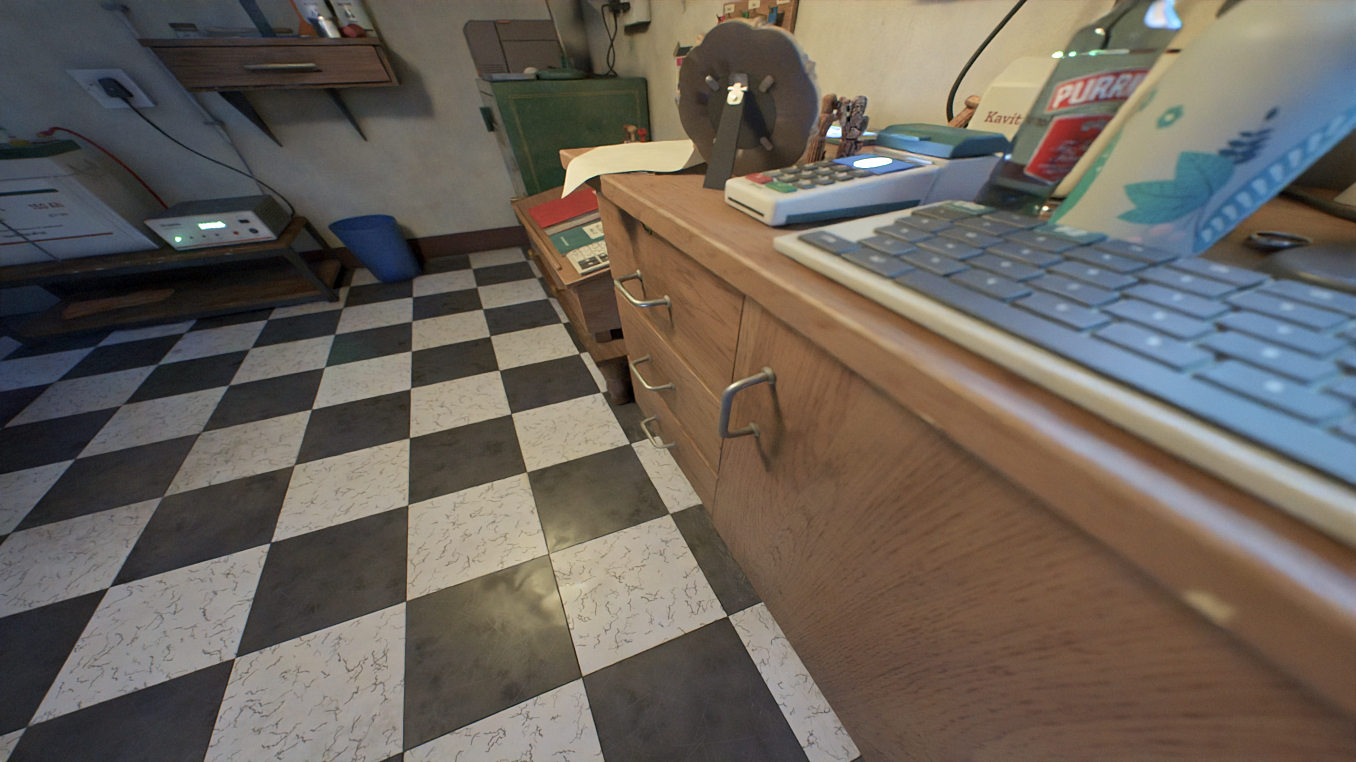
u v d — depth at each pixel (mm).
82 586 744
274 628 682
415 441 1017
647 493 883
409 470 947
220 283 1645
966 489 191
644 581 733
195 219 1305
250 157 1477
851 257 197
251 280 1663
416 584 736
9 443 1036
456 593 722
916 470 216
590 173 426
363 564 767
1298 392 111
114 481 934
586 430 1037
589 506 859
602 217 592
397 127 1556
